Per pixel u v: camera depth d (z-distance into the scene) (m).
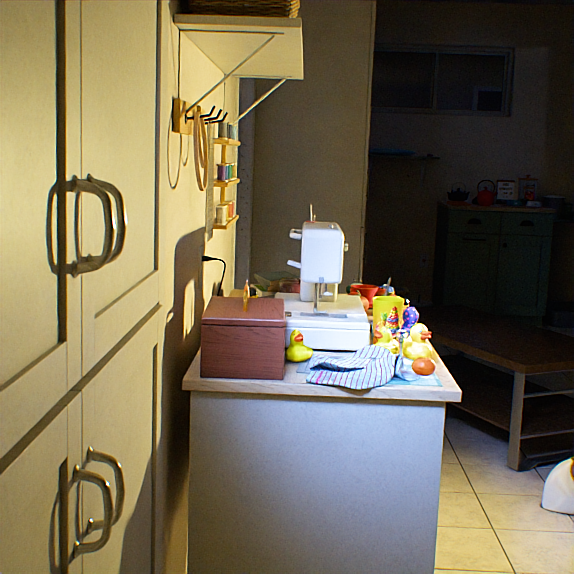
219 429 1.795
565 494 2.930
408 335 1.960
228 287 3.195
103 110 1.084
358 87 4.212
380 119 6.597
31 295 0.823
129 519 1.364
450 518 2.889
